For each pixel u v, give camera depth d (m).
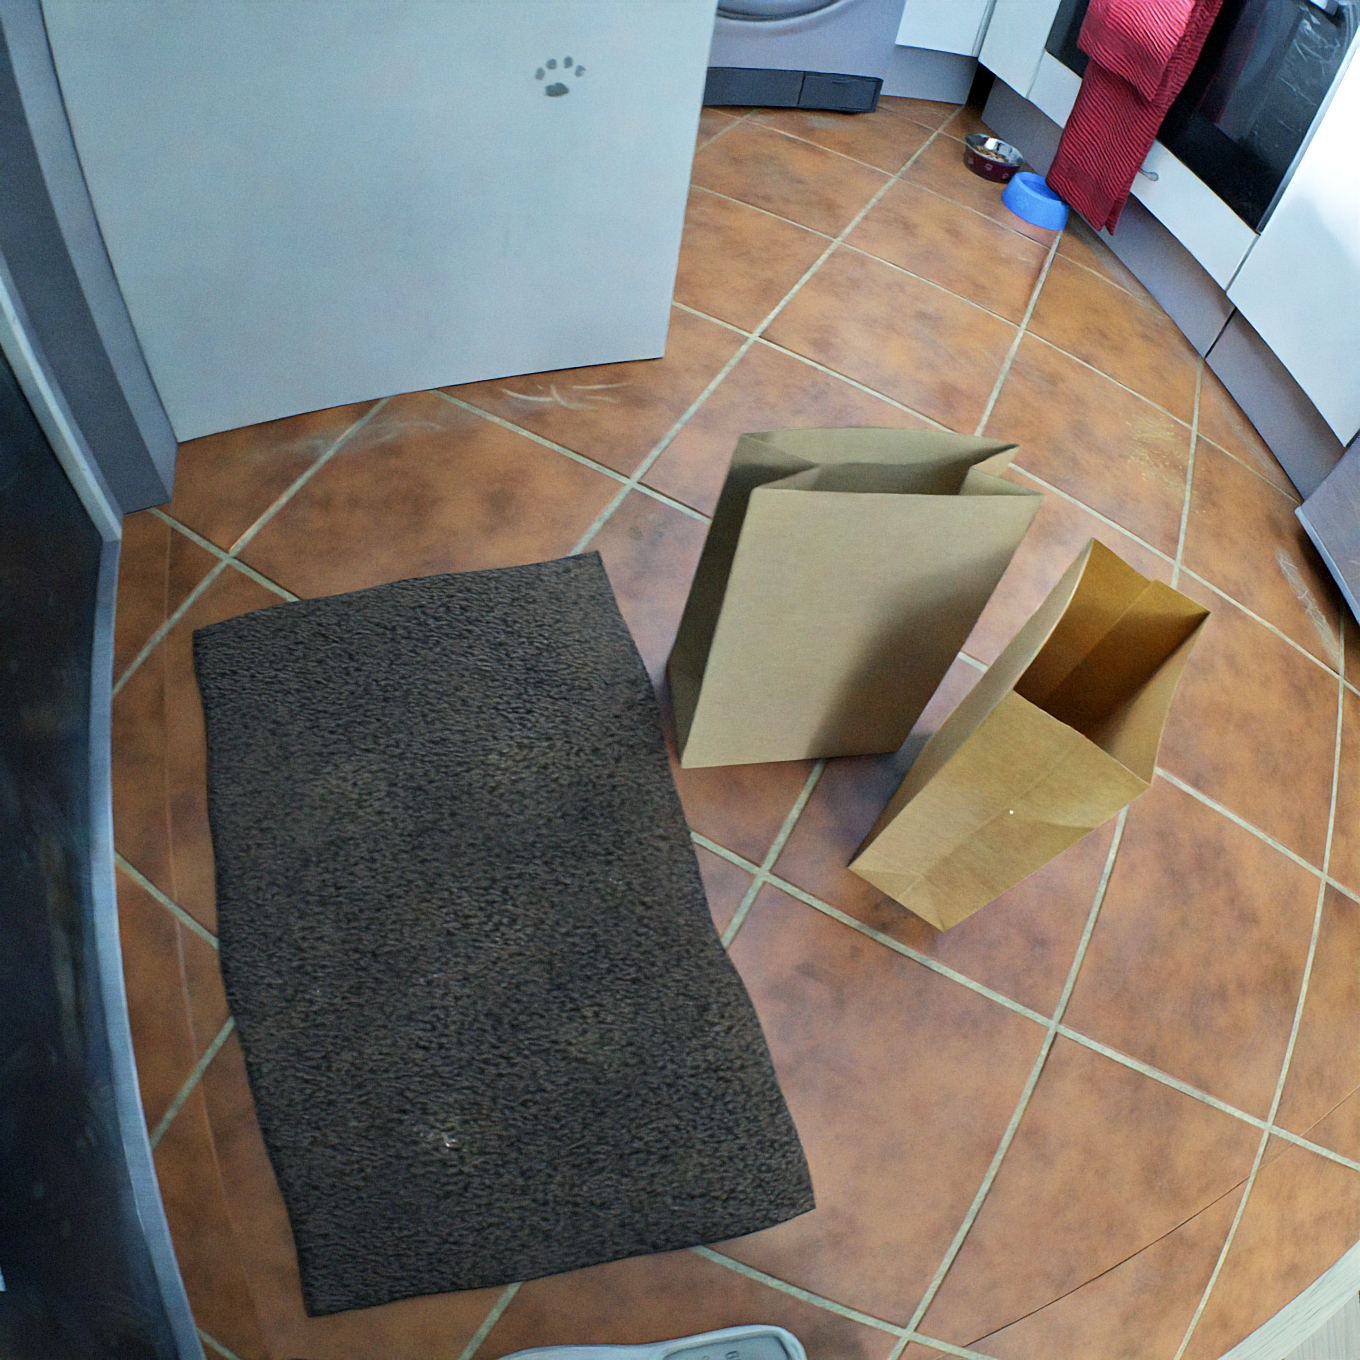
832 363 1.052
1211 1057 0.676
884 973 0.703
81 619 0.736
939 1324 0.554
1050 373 1.107
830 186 1.285
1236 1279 0.561
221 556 0.835
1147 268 1.262
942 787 0.575
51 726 0.633
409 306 0.850
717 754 0.761
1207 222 1.043
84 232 0.593
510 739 0.764
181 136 0.586
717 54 1.272
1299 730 0.868
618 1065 0.642
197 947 0.651
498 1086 0.626
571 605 0.831
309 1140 0.581
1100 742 0.611
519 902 0.698
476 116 0.676
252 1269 0.528
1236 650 0.912
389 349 0.893
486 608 0.821
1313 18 0.664
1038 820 0.533
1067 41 1.150
